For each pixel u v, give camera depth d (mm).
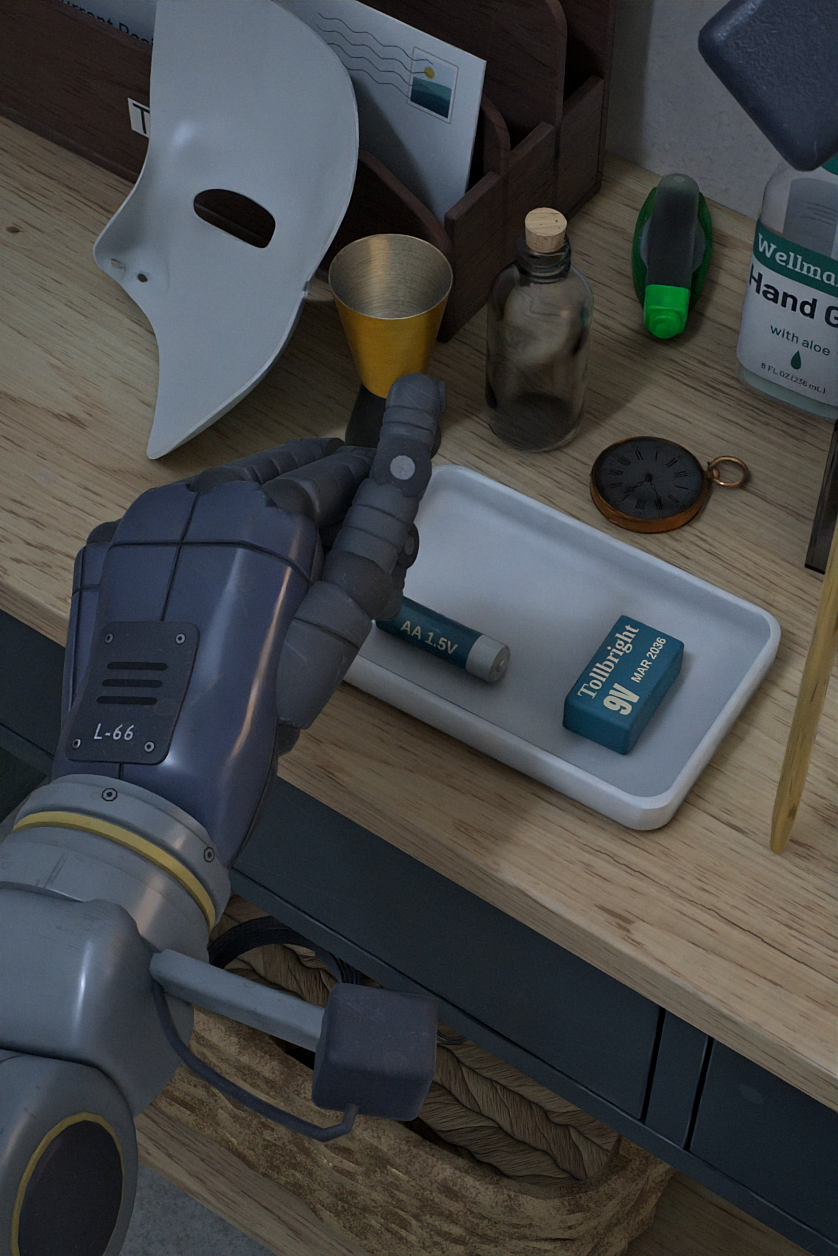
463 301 868
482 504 812
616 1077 811
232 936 1371
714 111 906
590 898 721
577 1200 1094
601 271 907
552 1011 804
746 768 757
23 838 547
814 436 857
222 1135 1292
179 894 548
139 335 867
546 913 722
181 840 552
